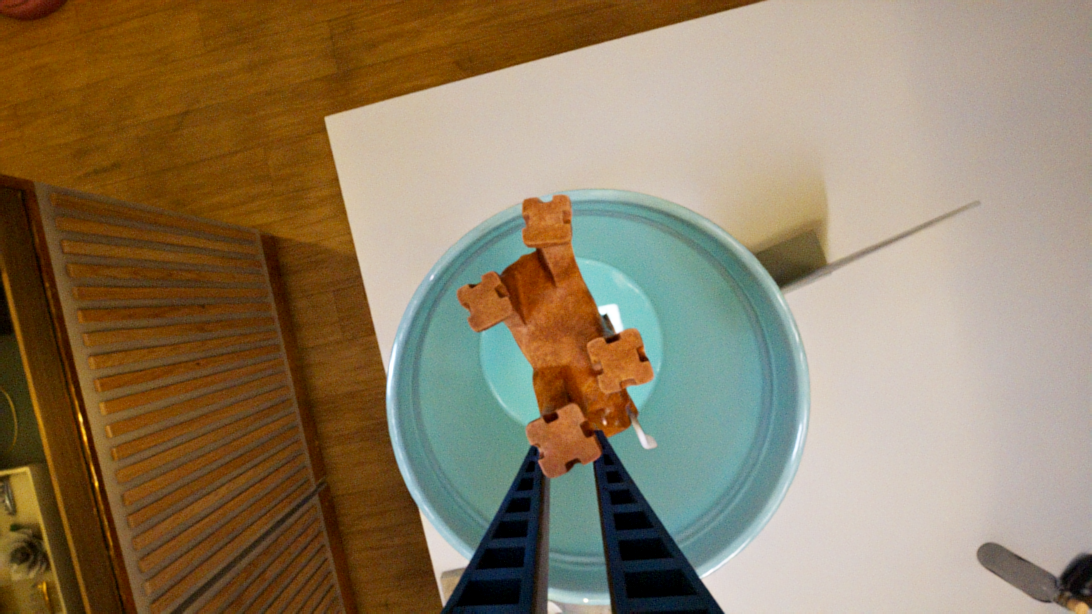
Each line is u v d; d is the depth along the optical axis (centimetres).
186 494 91.7
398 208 57.2
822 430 55.5
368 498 147.6
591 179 55.7
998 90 52.4
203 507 95.2
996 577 55.2
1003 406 54.1
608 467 12.3
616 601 7.9
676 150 54.9
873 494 55.6
